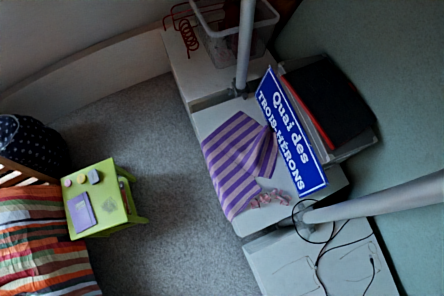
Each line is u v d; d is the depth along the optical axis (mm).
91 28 1028
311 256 749
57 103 1479
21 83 1206
